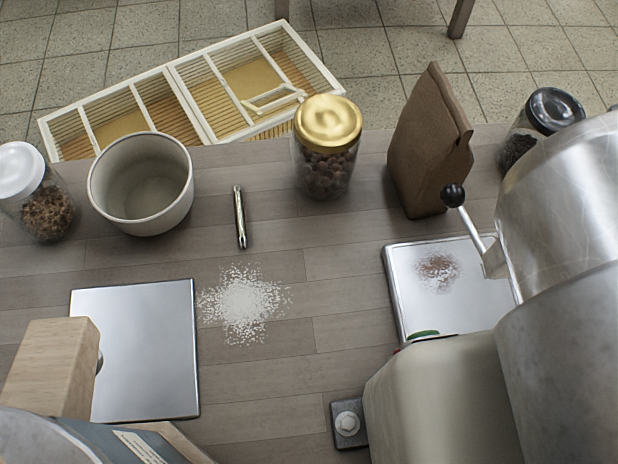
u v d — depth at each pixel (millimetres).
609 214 198
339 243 555
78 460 203
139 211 558
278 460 445
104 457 214
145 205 562
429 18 2065
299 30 1991
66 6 2048
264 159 604
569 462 178
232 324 507
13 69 1859
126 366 475
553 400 189
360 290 530
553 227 219
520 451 274
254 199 577
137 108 1756
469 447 275
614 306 172
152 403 460
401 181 548
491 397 289
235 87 1825
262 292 525
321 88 1768
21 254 533
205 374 481
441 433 279
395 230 565
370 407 409
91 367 321
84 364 310
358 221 569
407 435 292
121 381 468
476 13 2102
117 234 550
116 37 1952
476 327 495
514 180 247
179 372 475
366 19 2041
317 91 1816
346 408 464
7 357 477
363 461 447
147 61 1886
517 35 2047
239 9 2047
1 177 448
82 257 535
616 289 173
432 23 2050
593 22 2133
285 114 1578
